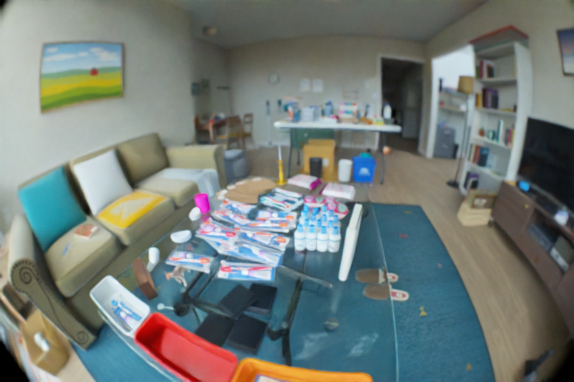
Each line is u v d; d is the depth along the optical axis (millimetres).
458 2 1105
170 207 1129
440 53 2342
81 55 720
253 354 309
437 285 797
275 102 4257
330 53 3571
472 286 692
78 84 795
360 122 2272
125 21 1030
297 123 2184
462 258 932
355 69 3574
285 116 4322
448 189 1978
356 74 3609
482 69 1190
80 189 822
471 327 452
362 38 3271
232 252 677
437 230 1289
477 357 282
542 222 545
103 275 579
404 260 1056
